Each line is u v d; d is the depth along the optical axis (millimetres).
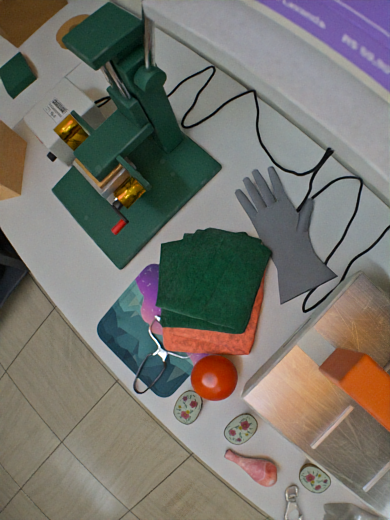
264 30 225
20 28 822
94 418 1550
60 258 783
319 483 676
